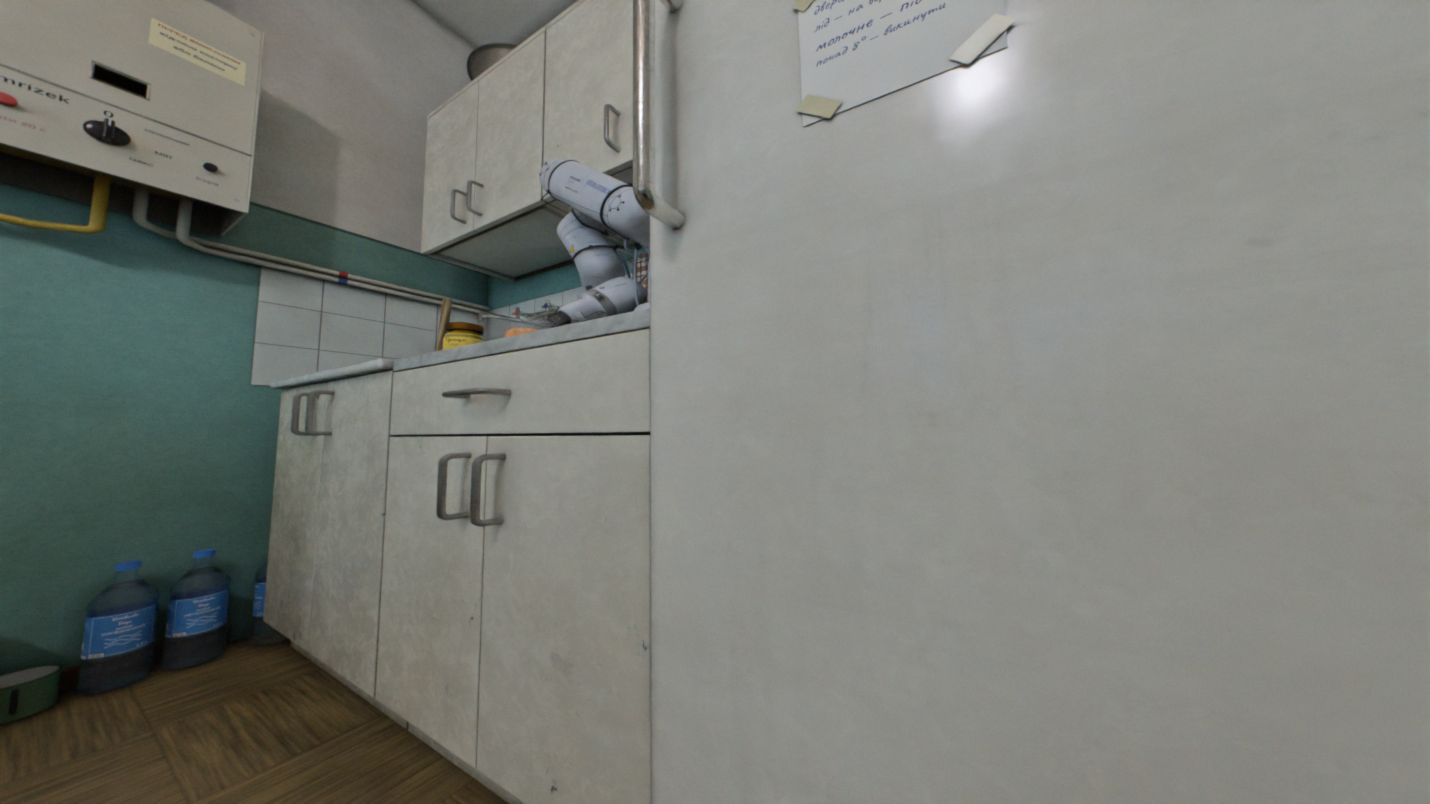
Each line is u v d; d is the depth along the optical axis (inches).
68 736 28.96
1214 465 7.91
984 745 9.39
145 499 38.37
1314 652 7.17
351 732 29.00
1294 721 7.22
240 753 27.21
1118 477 8.58
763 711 12.04
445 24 63.17
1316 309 7.43
